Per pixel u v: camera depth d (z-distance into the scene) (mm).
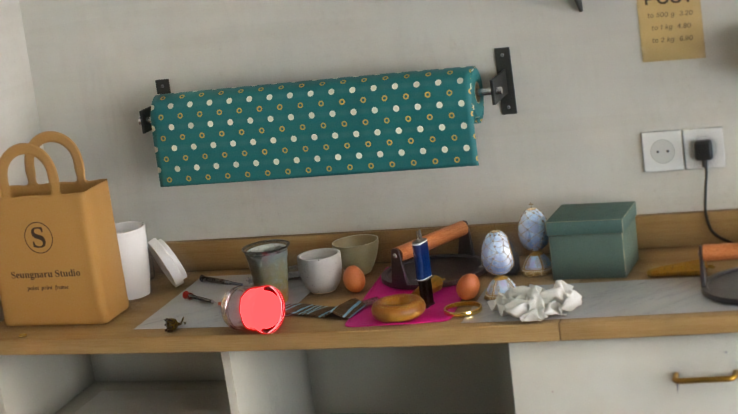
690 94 3088
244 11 3368
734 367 2722
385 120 3141
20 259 3247
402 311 2912
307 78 3356
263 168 3252
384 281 3186
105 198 3247
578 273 3033
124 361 3646
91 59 3518
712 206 3125
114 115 3532
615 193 3188
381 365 3427
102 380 3679
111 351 3117
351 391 3467
